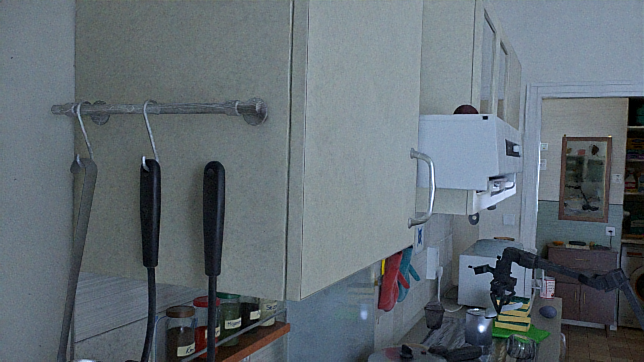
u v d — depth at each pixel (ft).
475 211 5.770
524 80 13.373
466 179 3.391
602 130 18.147
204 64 2.137
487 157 3.338
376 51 2.659
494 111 6.815
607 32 12.635
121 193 2.322
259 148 2.049
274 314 3.630
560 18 13.020
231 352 3.207
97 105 2.147
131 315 2.767
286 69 1.995
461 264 8.965
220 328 3.259
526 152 13.316
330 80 2.171
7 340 2.184
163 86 2.220
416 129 3.414
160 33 2.219
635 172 19.811
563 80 13.027
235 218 2.099
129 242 2.312
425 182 3.494
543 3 13.159
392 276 6.267
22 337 2.244
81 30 2.389
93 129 2.376
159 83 2.227
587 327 18.342
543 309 8.483
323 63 2.103
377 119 2.719
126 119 2.301
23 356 2.252
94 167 2.199
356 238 2.520
